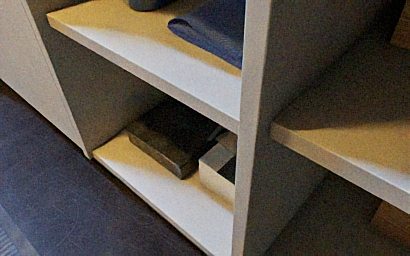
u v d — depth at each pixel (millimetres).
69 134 713
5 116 975
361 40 378
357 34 368
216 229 561
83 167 824
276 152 338
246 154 302
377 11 388
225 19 446
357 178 253
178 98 369
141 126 690
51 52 536
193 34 422
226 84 358
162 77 371
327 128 276
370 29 395
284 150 356
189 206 595
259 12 209
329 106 297
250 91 254
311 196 602
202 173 606
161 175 648
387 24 403
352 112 290
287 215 530
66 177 803
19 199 761
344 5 296
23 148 878
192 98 350
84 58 587
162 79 371
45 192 773
